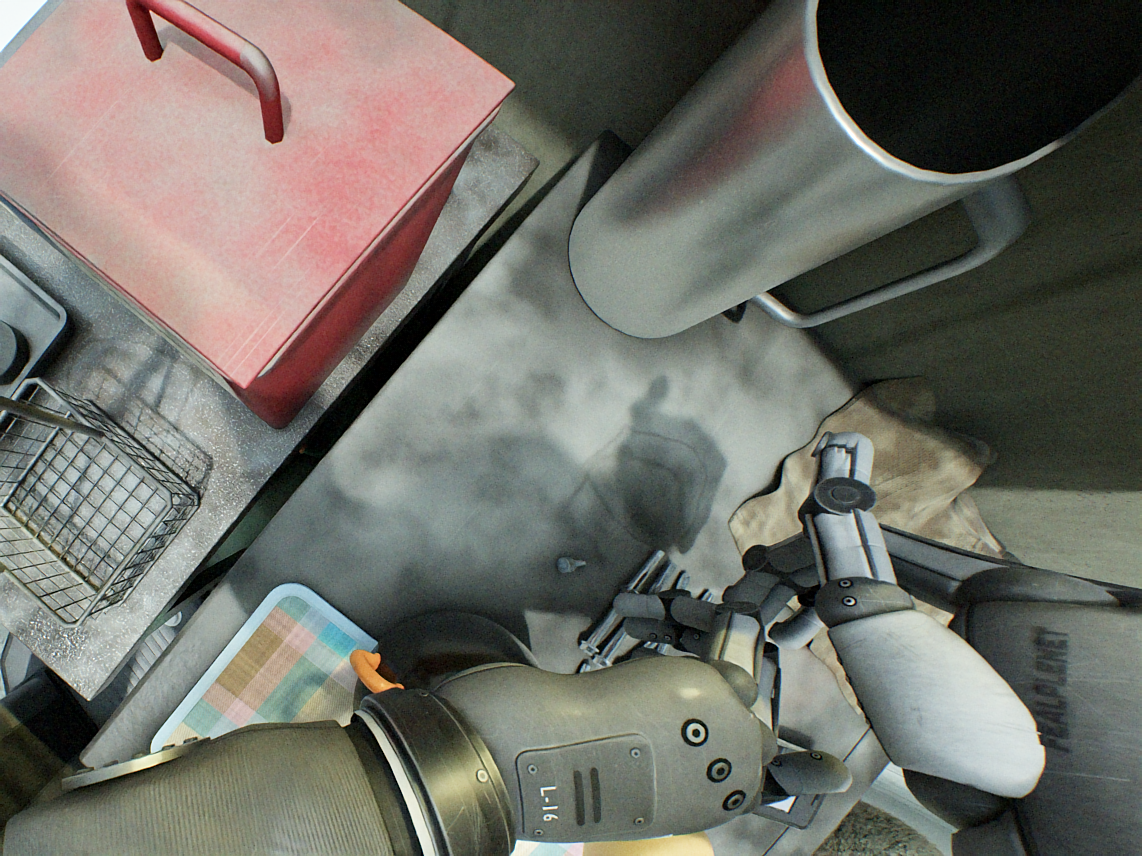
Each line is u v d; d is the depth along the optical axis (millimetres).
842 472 116
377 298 224
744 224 135
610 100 213
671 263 169
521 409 230
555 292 227
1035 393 177
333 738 107
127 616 286
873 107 135
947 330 181
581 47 199
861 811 326
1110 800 63
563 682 114
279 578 234
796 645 155
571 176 223
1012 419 189
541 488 231
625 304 205
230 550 1037
